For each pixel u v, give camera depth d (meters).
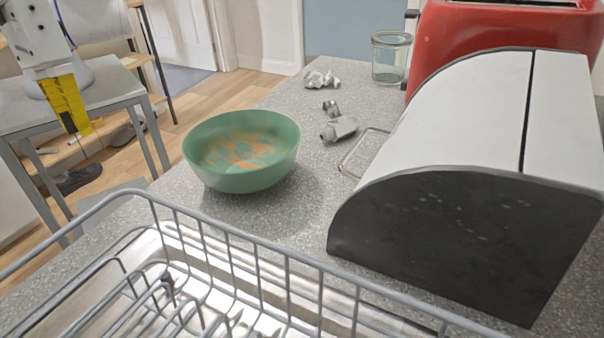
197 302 0.287
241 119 0.571
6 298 0.395
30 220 1.682
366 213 0.356
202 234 0.328
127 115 2.197
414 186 0.310
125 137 2.329
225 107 2.691
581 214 0.255
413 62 0.623
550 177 0.262
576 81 0.383
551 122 0.321
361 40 2.637
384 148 0.423
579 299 0.363
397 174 0.314
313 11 2.690
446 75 0.495
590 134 0.304
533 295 0.314
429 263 0.353
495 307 0.343
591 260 0.399
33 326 0.370
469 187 0.286
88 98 1.094
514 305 0.330
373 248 0.380
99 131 2.058
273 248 0.283
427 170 0.296
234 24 3.093
